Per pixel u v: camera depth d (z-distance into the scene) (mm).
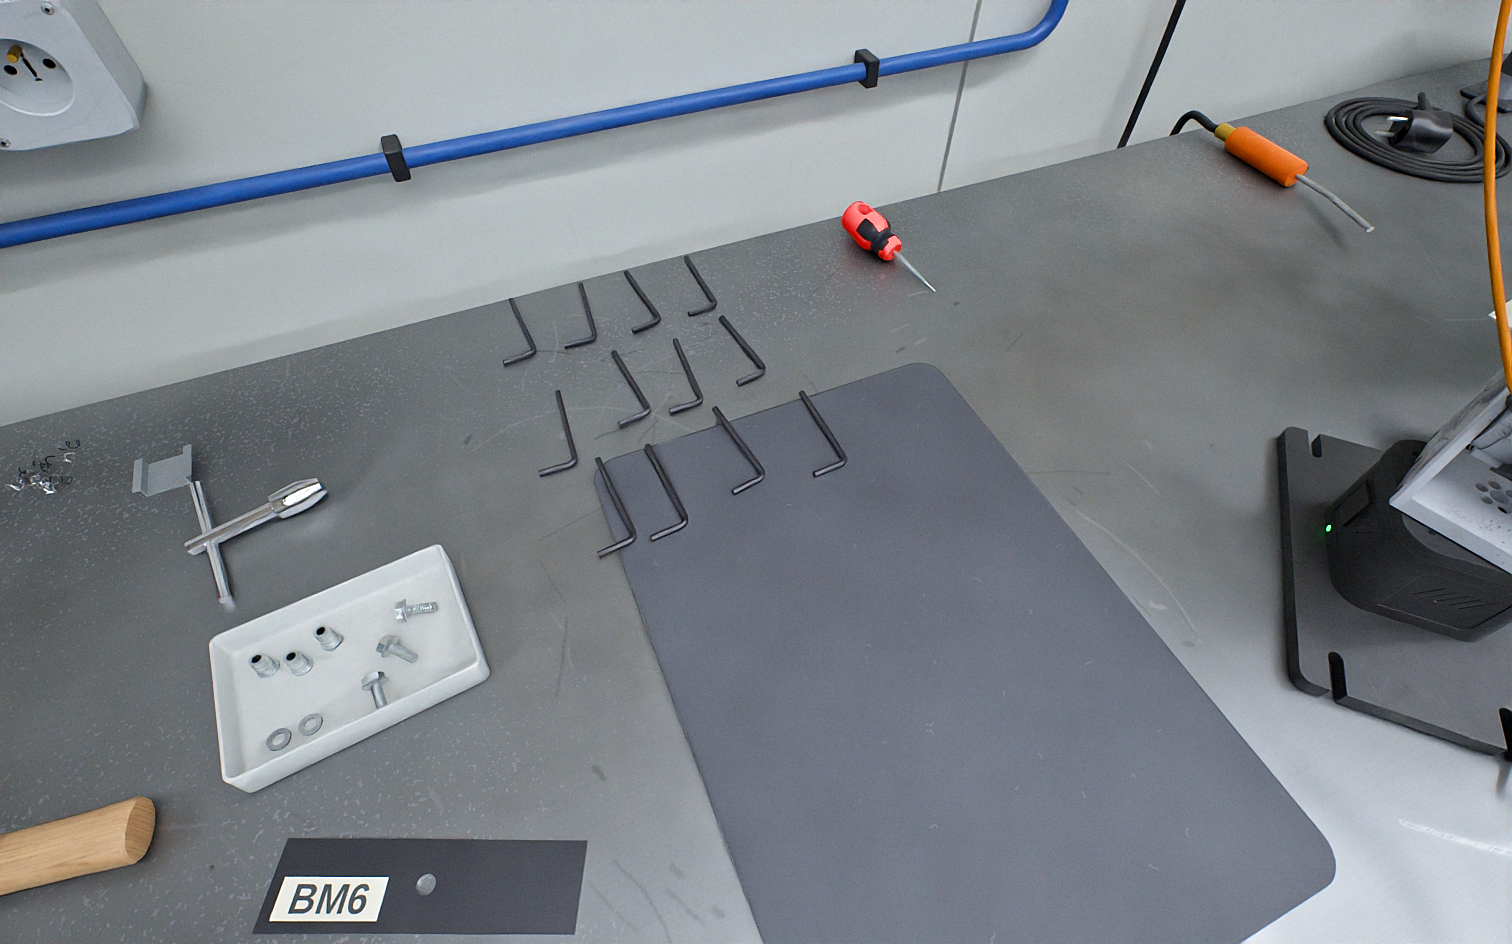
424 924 338
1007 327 609
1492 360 593
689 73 593
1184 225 707
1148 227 704
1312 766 390
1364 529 433
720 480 499
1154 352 593
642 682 414
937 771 382
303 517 481
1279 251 683
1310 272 663
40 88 409
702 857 359
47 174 470
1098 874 353
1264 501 500
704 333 598
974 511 486
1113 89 795
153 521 477
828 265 658
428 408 543
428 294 640
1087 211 720
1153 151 795
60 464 506
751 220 726
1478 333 613
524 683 413
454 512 485
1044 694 408
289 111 499
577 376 566
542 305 618
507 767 384
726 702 403
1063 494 501
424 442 522
